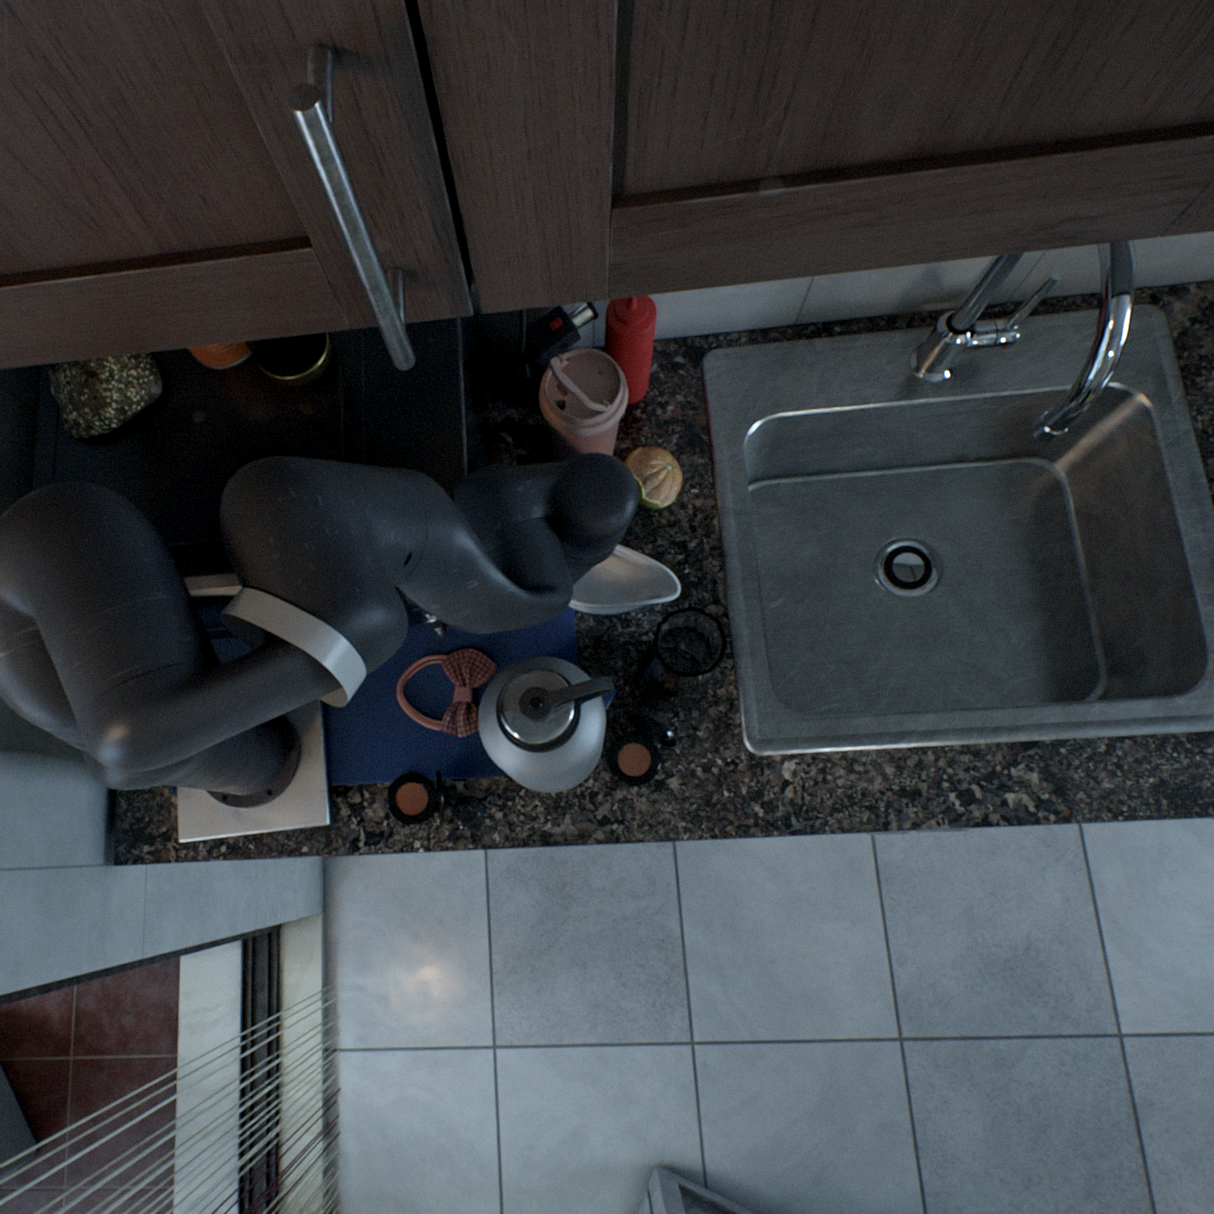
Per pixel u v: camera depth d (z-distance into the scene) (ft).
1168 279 3.408
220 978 6.179
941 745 3.182
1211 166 1.317
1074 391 2.474
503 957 6.067
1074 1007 5.576
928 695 3.759
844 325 3.571
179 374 2.903
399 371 2.804
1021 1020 5.597
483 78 1.110
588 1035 5.894
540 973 6.015
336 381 2.824
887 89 1.186
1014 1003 5.622
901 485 3.966
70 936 3.237
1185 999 5.510
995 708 3.180
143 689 1.539
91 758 2.457
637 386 3.478
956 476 3.944
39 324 1.572
